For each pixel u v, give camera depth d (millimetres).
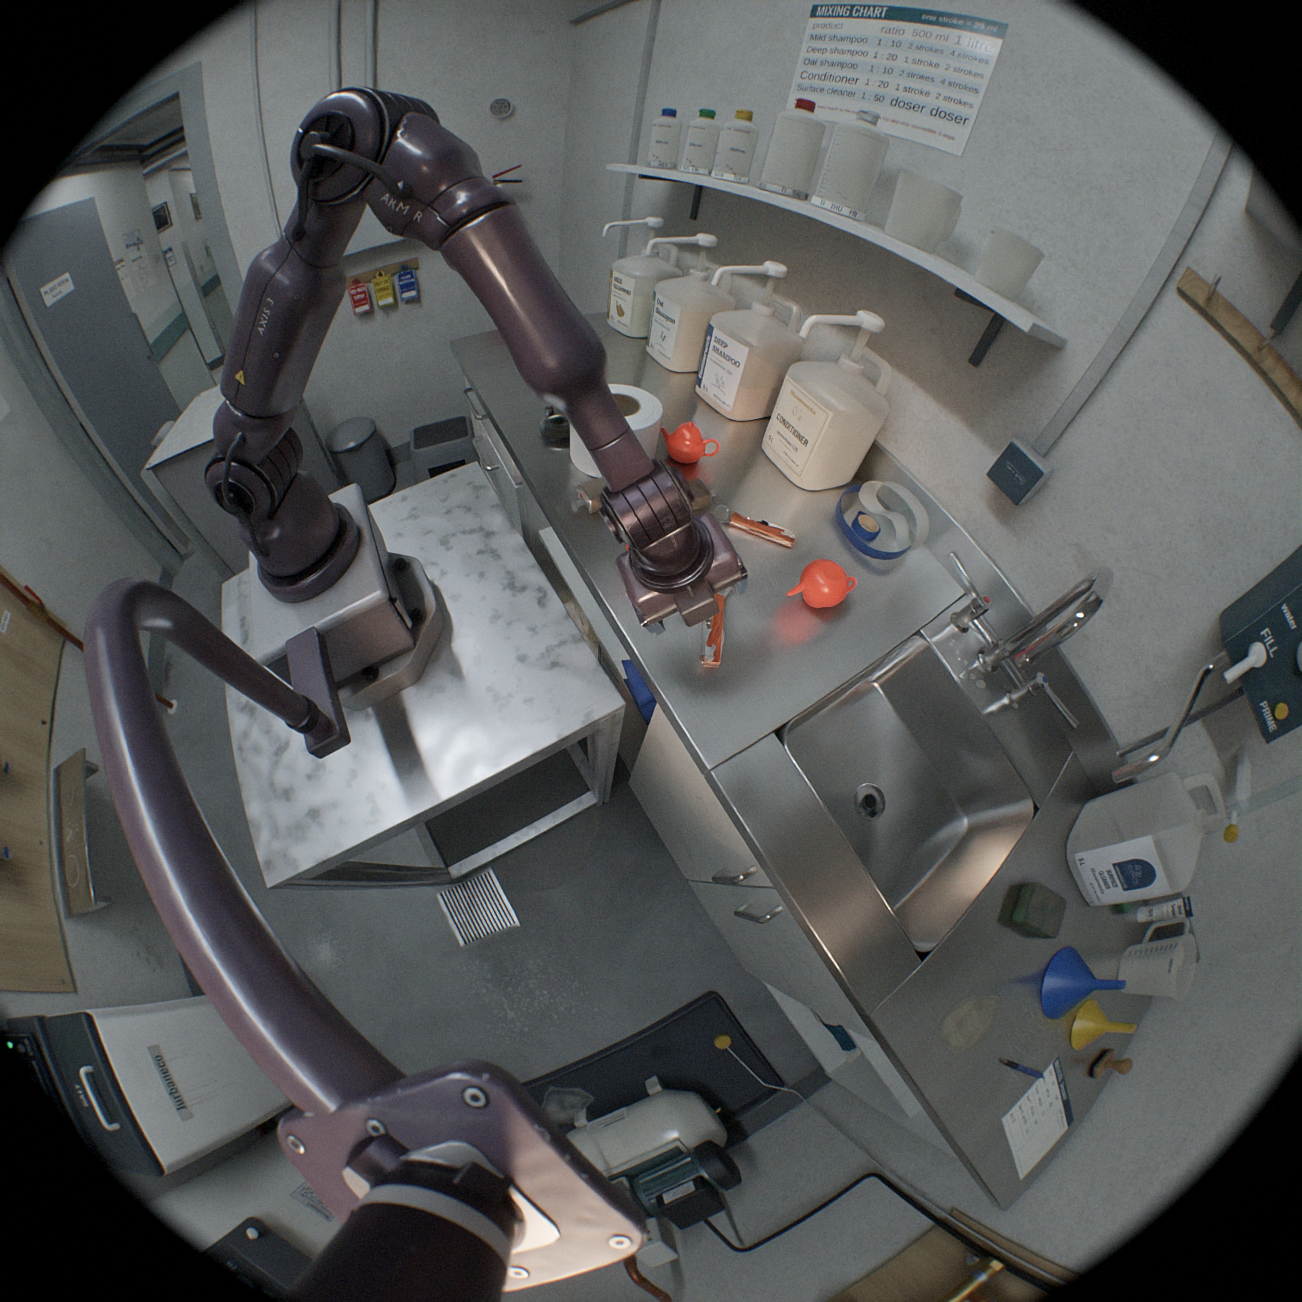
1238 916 219
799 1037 989
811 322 514
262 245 735
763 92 435
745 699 557
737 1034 981
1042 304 364
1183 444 274
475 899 1110
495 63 573
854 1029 486
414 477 1793
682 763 678
